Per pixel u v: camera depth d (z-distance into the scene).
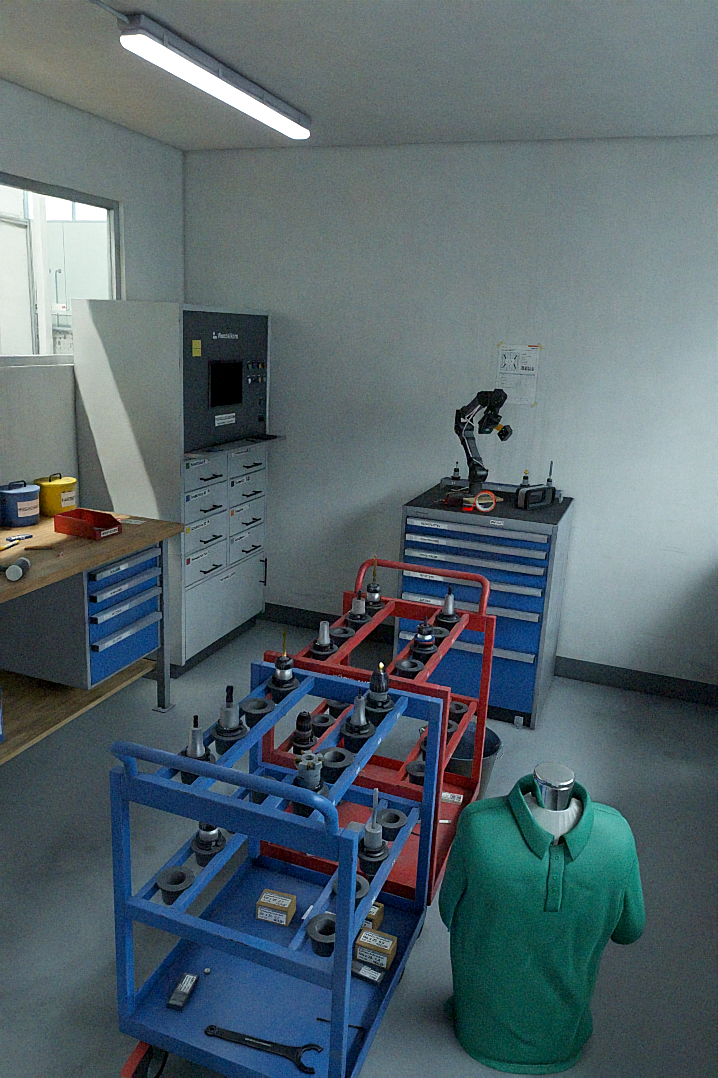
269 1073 1.764
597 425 3.961
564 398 3.989
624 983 2.285
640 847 2.901
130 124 3.879
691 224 3.622
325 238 4.246
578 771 3.388
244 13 2.400
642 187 3.660
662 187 3.631
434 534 3.683
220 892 2.255
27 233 5.779
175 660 4.006
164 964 2.008
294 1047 1.824
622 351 3.845
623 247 3.743
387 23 2.421
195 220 4.491
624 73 2.764
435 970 2.296
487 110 3.312
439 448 4.277
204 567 4.074
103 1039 2.024
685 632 4.030
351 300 4.270
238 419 4.205
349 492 4.523
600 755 3.527
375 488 4.460
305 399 4.493
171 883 1.848
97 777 3.163
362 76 2.947
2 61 2.990
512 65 2.741
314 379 4.447
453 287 4.064
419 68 2.823
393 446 4.368
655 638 4.091
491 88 3.011
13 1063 1.947
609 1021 2.155
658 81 2.830
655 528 3.971
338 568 4.655
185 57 2.651
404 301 4.169
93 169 3.784
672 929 2.504
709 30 2.346
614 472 3.982
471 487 3.896
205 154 4.383
